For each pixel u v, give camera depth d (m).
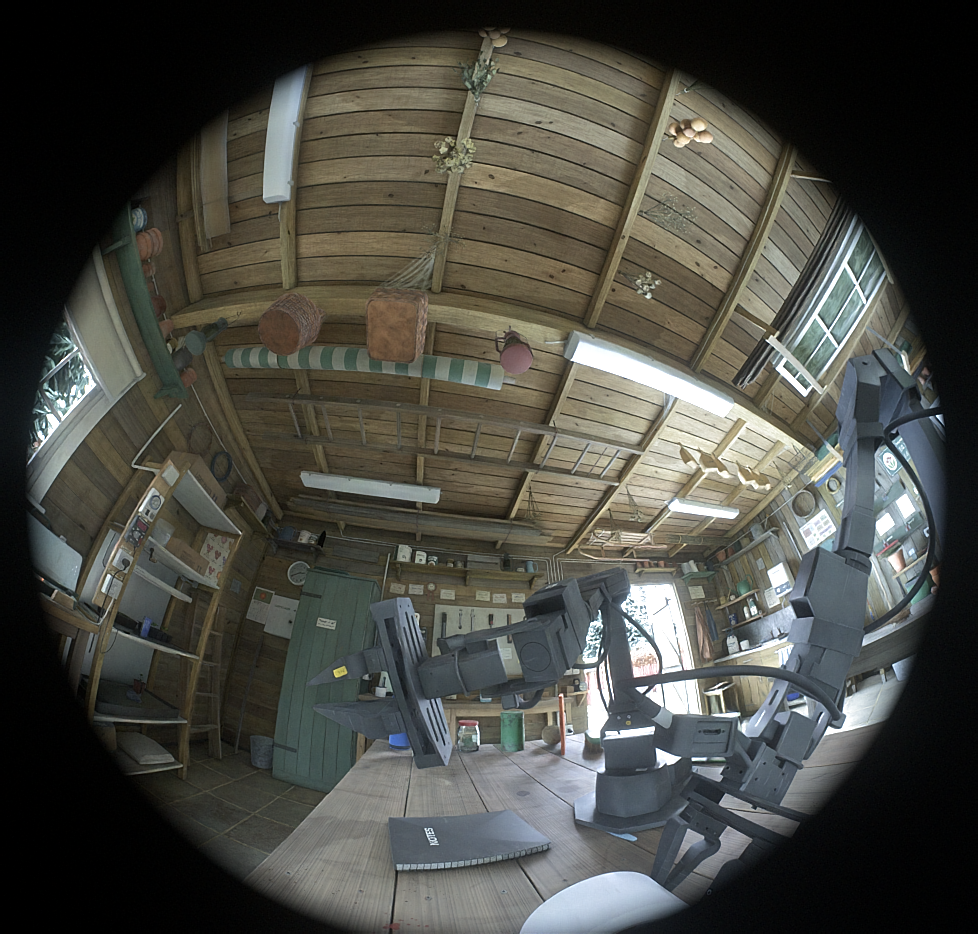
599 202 0.910
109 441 0.646
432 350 1.564
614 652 0.426
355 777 0.387
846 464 0.141
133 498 0.862
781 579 2.214
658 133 0.502
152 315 0.642
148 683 0.724
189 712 0.775
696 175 0.659
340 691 1.650
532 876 0.128
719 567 3.270
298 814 0.743
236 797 0.625
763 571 2.629
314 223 0.922
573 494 2.620
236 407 1.732
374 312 0.888
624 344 1.391
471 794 0.380
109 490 0.673
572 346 1.228
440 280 1.196
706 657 2.554
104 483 0.635
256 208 0.752
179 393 1.050
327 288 1.162
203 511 1.341
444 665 0.194
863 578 0.088
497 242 1.118
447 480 2.455
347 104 0.439
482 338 1.546
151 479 1.001
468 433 2.076
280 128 0.381
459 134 0.626
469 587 2.833
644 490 2.594
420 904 0.080
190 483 1.101
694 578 3.448
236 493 1.876
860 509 0.104
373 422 1.971
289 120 0.367
